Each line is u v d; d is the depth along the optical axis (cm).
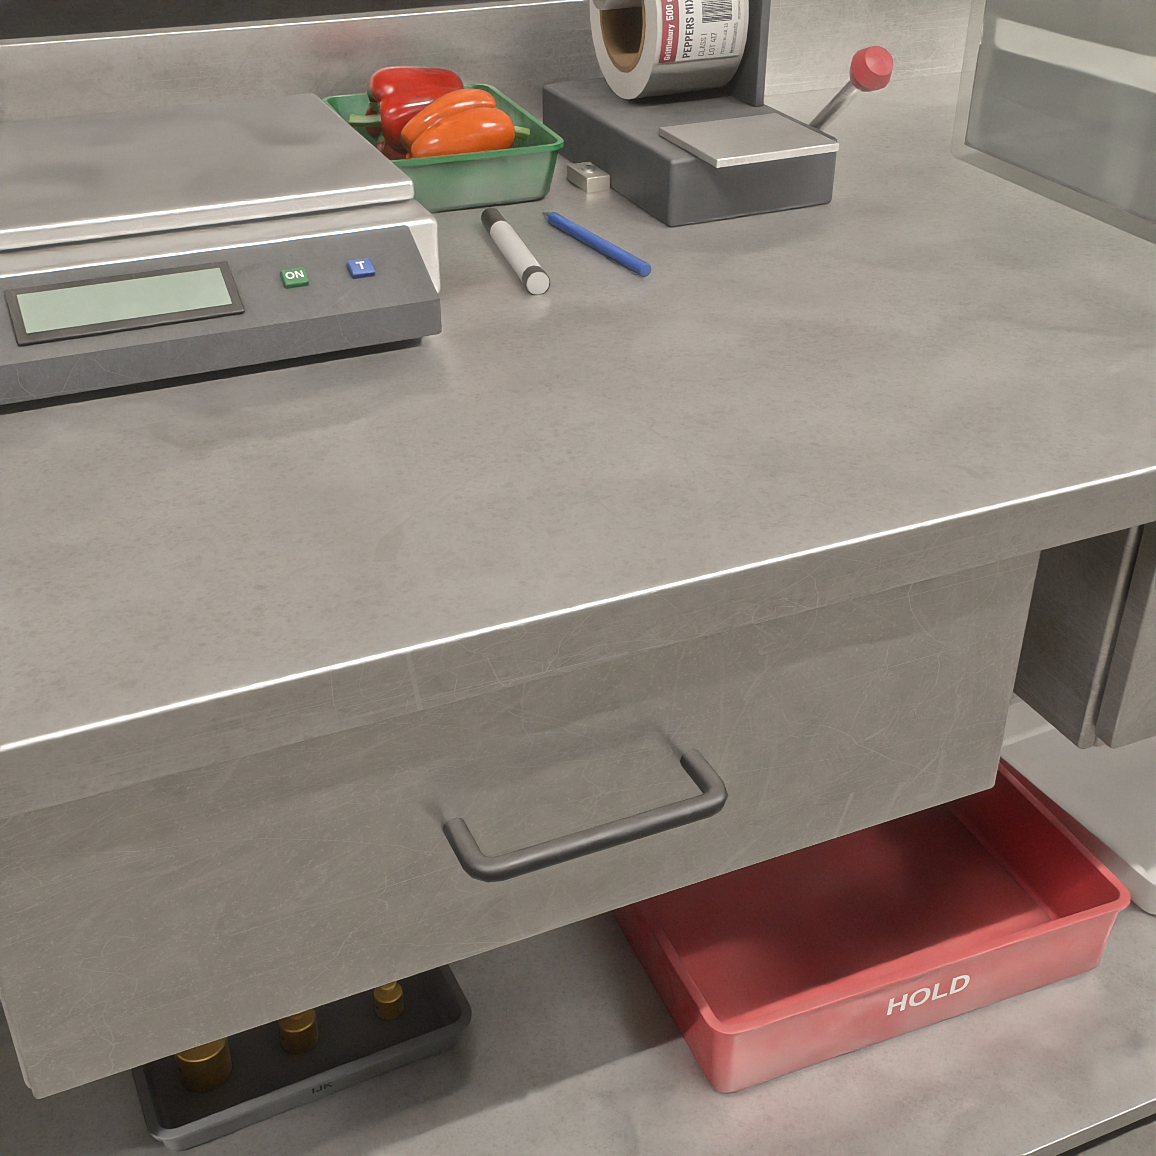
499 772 70.4
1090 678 90.4
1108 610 87.6
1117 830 148.2
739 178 106.1
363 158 94.5
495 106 110.3
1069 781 154.6
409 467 74.4
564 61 127.9
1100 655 89.2
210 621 62.4
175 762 58.8
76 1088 121.8
